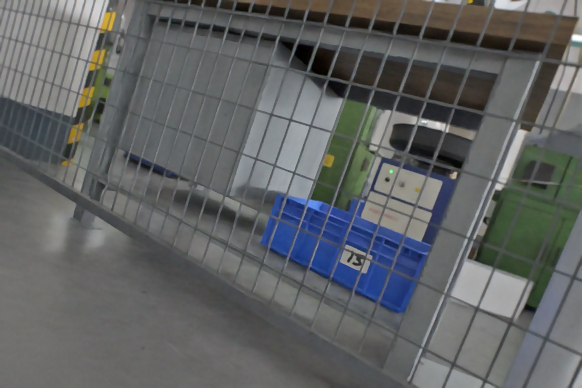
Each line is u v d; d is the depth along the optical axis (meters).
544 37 0.627
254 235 1.127
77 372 0.587
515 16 0.649
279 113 1.075
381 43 0.805
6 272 0.794
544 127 0.574
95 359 0.630
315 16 0.860
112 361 0.641
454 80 0.945
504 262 2.739
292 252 0.982
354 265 0.905
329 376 0.845
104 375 0.601
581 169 2.573
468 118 1.157
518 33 0.646
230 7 0.996
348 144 3.374
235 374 0.729
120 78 1.183
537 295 2.631
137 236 0.959
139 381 0.616
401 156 7.358
